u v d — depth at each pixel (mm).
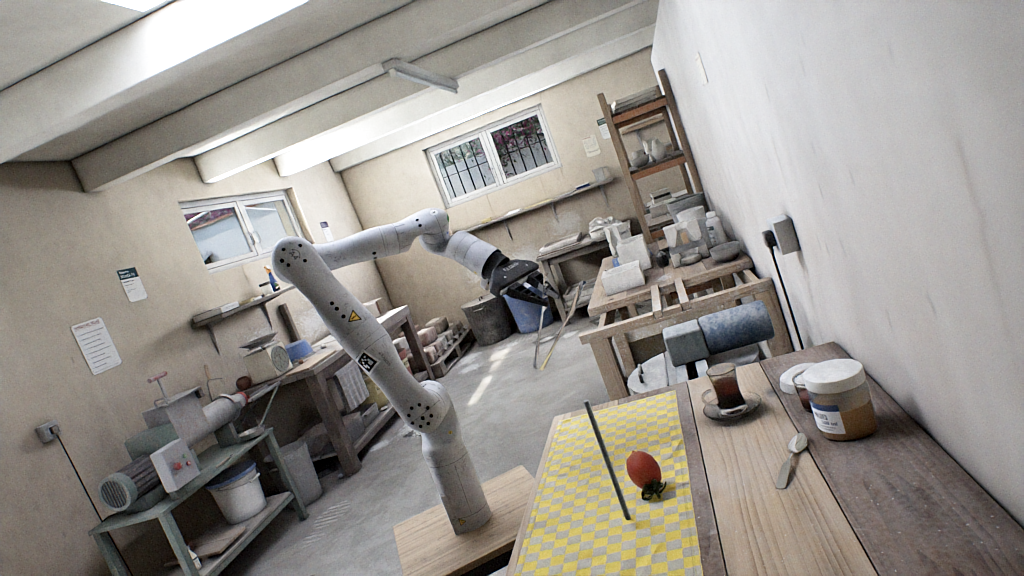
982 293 669
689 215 3233
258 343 4397
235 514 3588
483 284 1452
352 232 7022
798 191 1361
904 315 940
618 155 3859
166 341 4106
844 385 1034
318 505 4018
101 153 3790
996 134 546
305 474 4093
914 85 668
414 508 3472
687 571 883
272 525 3965
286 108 3621
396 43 3340
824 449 1055
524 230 6934
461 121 6727
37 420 3179
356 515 3657
